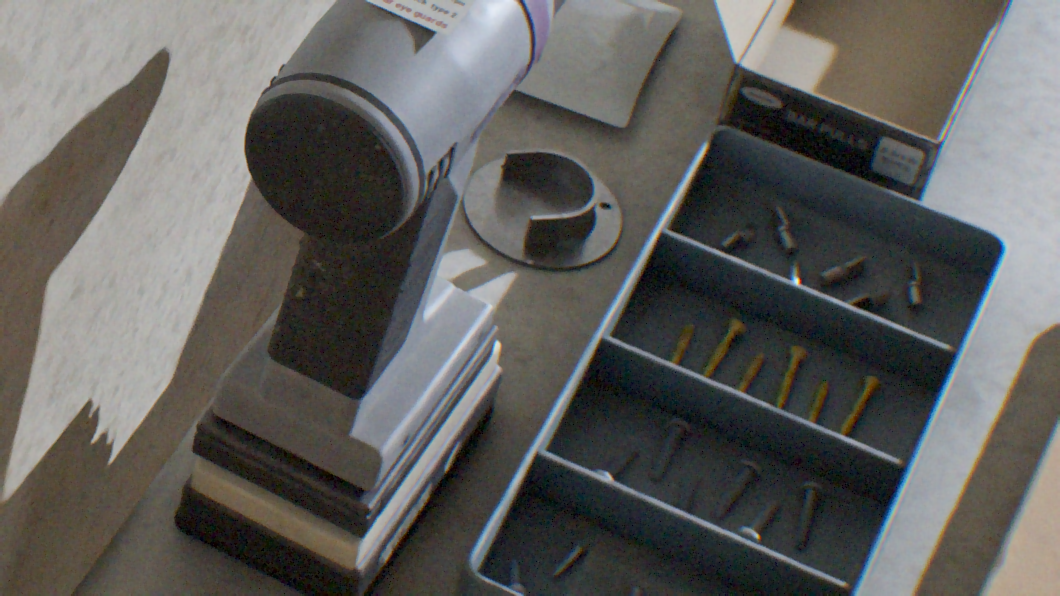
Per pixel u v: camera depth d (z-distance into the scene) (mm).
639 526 1095
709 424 1142
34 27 871
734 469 1132
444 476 1109
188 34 1009
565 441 1134
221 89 1072
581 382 1142
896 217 1215
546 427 1104
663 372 1138
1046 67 1321
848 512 1121
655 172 1251
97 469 1125
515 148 1254
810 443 1124
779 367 1171
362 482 1029
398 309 1007
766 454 1138
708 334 1181
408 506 1078
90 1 906
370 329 1006
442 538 1101
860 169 1238
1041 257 1234
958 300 1206
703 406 1138
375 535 1059
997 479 1145
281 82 922
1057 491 1117
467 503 1114
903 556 1113
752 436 1135
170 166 1053
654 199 1239
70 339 1027
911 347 1161
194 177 1086
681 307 1190
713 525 1081
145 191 1037
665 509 1084
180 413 1204
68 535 1125
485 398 1120
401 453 1047
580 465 1126
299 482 1039
